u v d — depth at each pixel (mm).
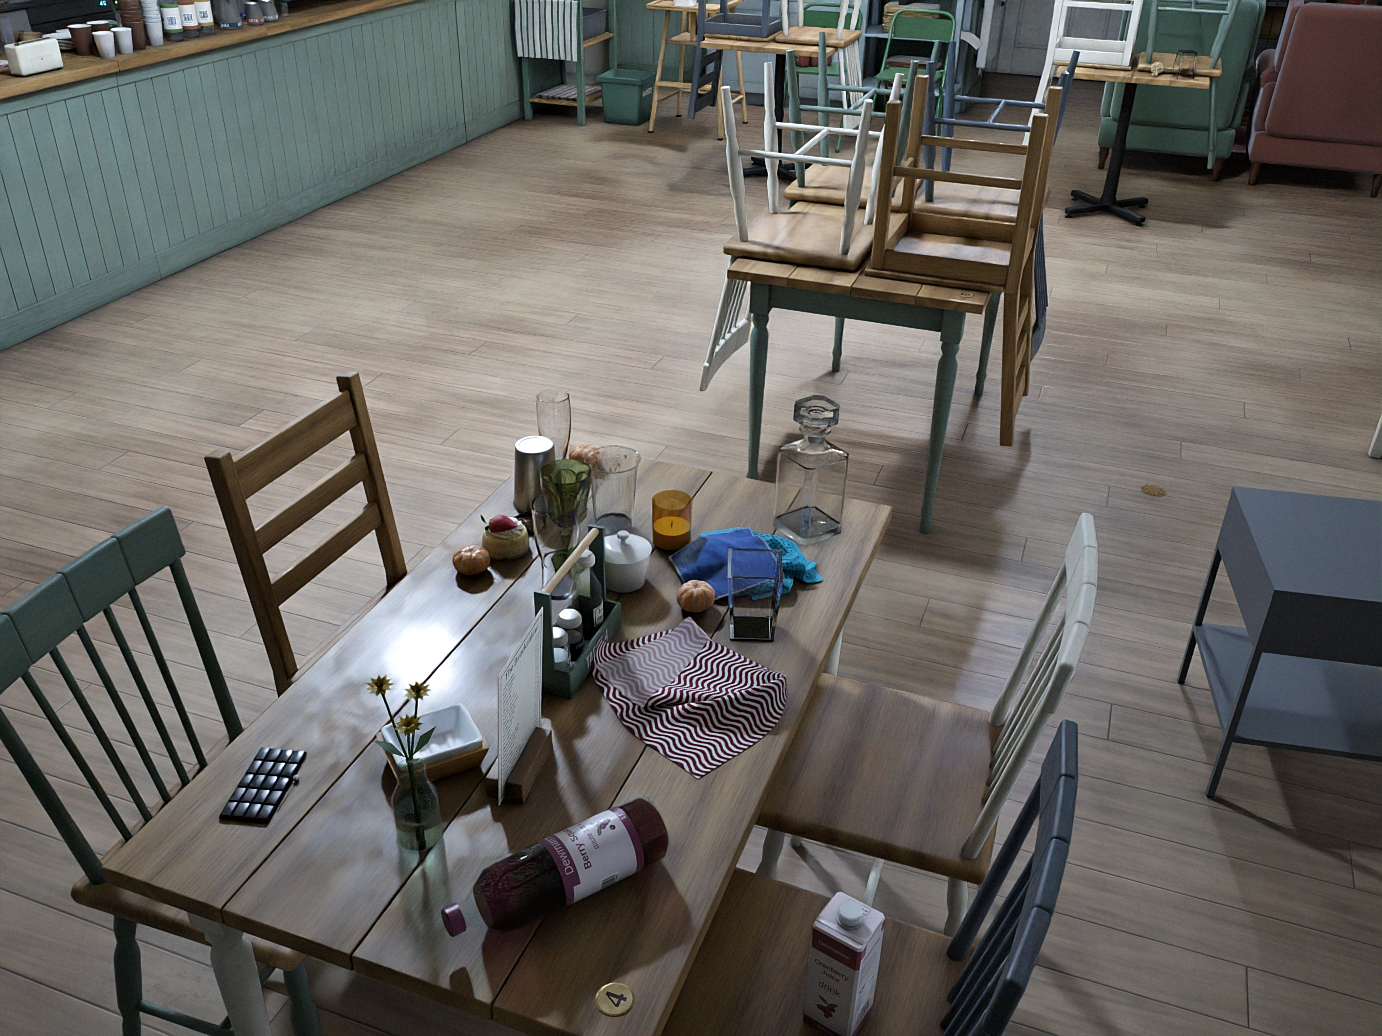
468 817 1492
